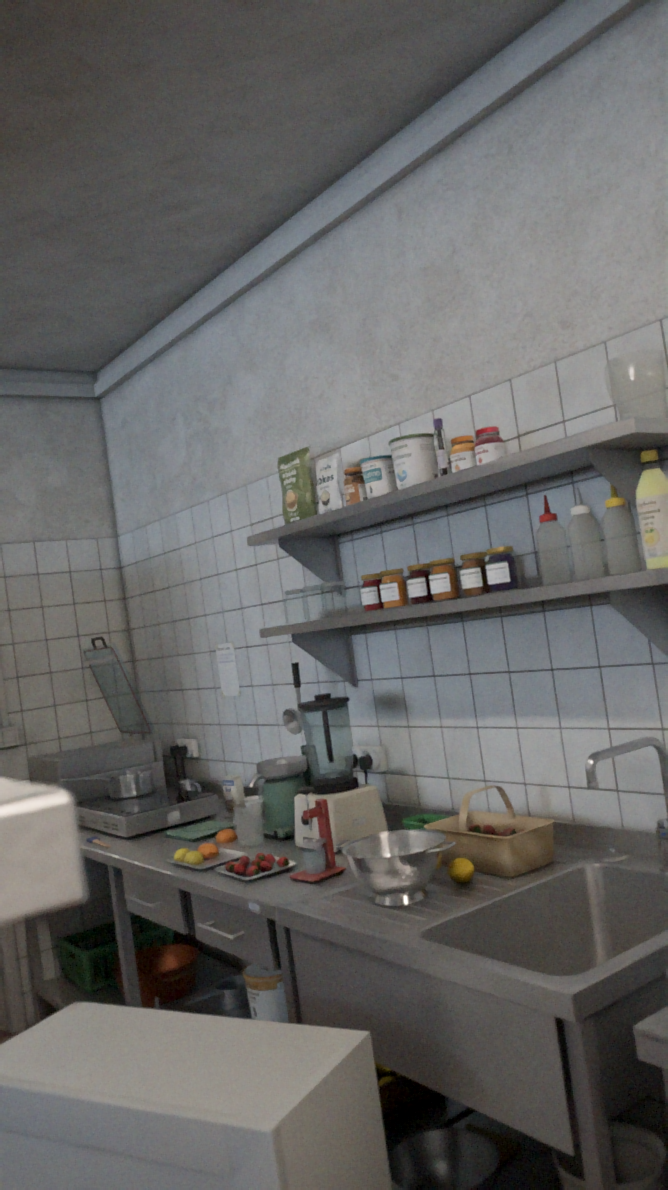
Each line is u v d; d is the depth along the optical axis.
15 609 4.154
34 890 0.246
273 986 3.165
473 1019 1.684
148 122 2.421
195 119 2.437
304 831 2.708
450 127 2.428
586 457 2.064
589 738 2.290
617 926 2.137
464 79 2.421
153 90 2.284
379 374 2.812
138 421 4.178
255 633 3.519
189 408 3.785
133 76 2.216
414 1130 2.427
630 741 2.013
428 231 2.586
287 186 2.878
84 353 4.186
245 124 2.495
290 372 3.187
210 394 3.638
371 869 2.049
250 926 2.362
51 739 4.185
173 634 4.077
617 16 2.023
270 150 2.648
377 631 2.927
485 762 2.591
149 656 4.297
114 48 2.103
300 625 2.817
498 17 2.180
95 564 4.393
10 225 2.879
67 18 1.981
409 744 2.849
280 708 3.426
